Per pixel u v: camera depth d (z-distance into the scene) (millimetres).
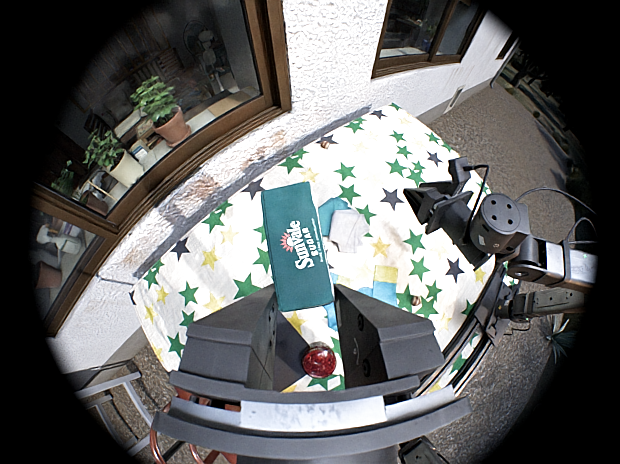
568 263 113
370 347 64
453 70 1021
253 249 532
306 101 588
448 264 512
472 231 198
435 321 459
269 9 237
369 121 699
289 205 134
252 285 501
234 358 50
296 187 137
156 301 476
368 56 533
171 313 467
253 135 579
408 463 171
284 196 136
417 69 812
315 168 616
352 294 113
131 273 559
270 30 293
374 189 592
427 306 475
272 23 276
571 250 116
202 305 480
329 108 695
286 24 291
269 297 103
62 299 304
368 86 703
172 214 562
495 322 394
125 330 743
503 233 143
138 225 482
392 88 819
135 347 962
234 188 716
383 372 51
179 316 466
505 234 141
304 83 509
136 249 515
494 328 385
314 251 126
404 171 617
